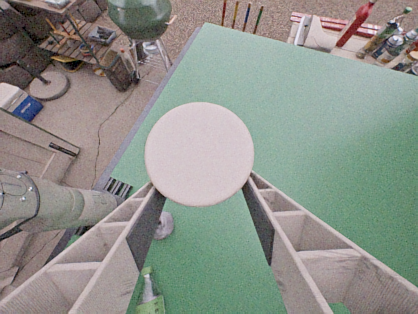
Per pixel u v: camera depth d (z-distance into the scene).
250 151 0.080
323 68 0.736
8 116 0.944
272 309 0.417
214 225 0.489
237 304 0.420
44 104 1.697
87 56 1.588
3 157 0.972
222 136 0.082
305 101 0.665
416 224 0.496
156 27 1.145
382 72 0.731
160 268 0.447
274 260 0.053
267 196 0.071
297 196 0.523
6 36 1.514
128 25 1.089
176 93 0.673
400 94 0.685
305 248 0.058
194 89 0.682
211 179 0.077
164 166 0.079
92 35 1.688
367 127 0.623
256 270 0.448
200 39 0.800
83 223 0.367
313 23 0.943
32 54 1.727
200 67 0.730
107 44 1.652
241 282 0.437
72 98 1.729
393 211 0.509
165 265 0.450
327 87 0.695
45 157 1.218
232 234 0.480
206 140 0.082
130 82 1.783
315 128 0.618
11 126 0.966
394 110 0.654
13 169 1.032
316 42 0.932
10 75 1.623
